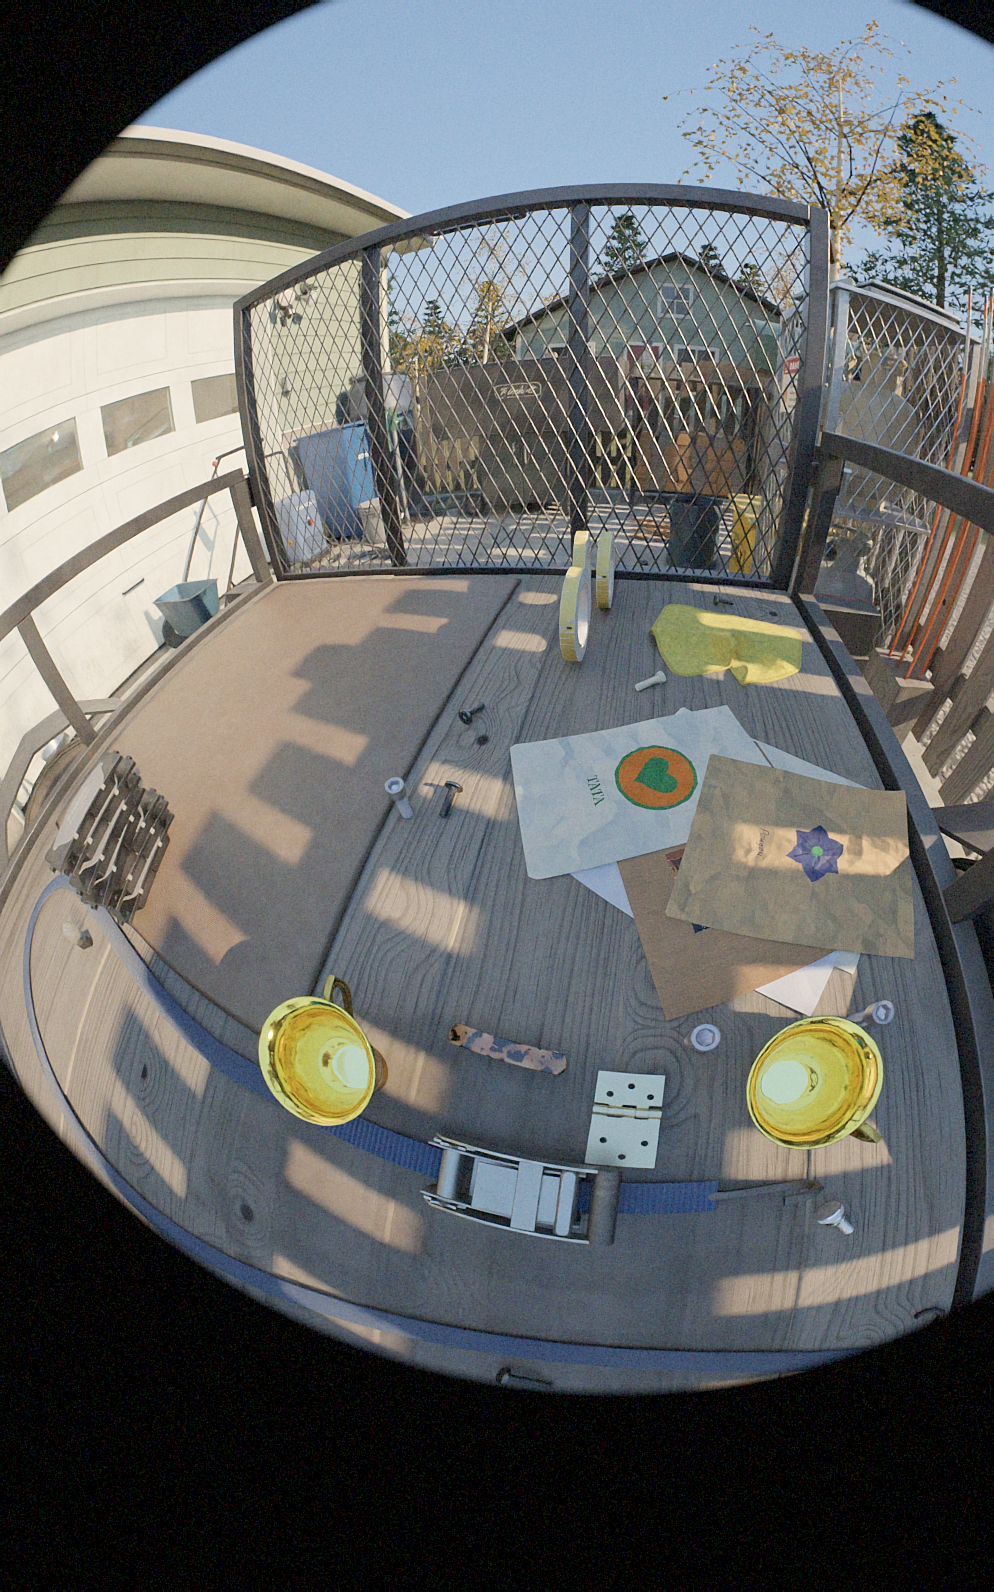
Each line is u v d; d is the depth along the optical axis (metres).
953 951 0.211
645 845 0.324
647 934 0.264
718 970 0.239
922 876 0.285
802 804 0.352
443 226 0.390
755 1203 0.090
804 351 0.493
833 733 0.433
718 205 0.355
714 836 0.330
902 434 0.776
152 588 1.333
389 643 0.556
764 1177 0.107
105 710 0.355
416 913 0.264
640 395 2.877
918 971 0.210
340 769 0.365
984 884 0.205
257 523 2.141
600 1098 0.162
